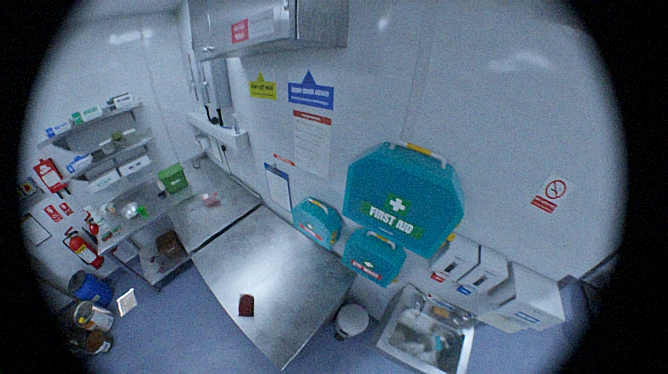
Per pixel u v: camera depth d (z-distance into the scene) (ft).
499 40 0.765
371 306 4.018
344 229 3.047
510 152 1.069
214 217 3.991
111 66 2.674
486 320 1.392
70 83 1.904
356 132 2.009
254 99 2.880
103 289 3.299
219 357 3.268
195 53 1.935
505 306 1.103
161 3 2.563
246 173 4.595
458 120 1.271
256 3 0.989
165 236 5.028
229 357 3.330
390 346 1.941
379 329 2.434
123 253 4.454
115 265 4.183
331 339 4.051
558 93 0.632
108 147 3.368
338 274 3.132
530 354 2.396
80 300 2.626
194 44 1.845
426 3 0.932
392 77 1.457
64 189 2.391
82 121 2.265
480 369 2.669
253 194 4.493
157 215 3.849
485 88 1.007
